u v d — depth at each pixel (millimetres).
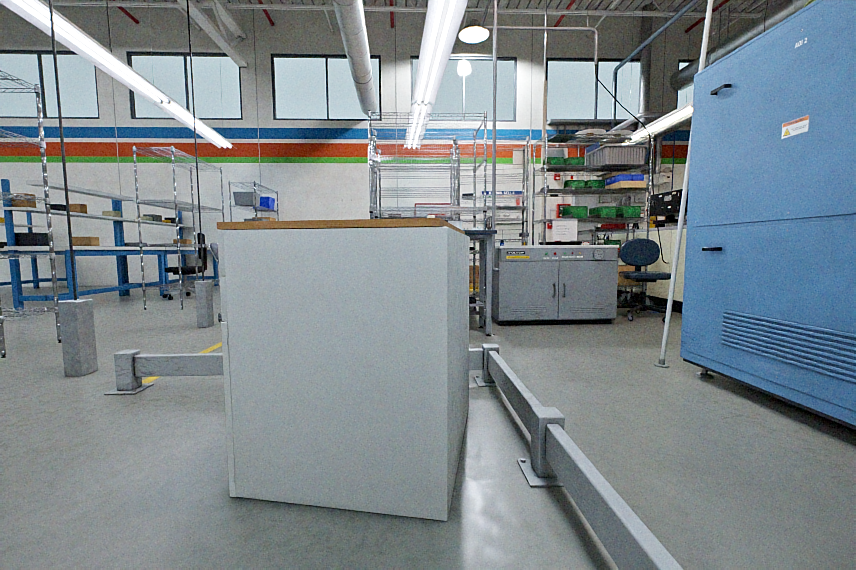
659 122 6637
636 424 1614
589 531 1005
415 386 1026
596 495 885
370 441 1061
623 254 4271
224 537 992
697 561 906
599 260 3999
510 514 1071
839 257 1430
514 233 8549
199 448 1442
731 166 1902
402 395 1034
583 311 3695
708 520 1042
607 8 8132
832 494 1148
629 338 3159
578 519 1049
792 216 1603
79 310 2277
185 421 1672
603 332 3392
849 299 1399
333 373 1063
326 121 8179
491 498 1140
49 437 1535
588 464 981
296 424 1095
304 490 1109
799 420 1641
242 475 1140
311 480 1103
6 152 7966
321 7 7104
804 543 959
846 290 1408
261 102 8092
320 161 8242
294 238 1048
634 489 1178
